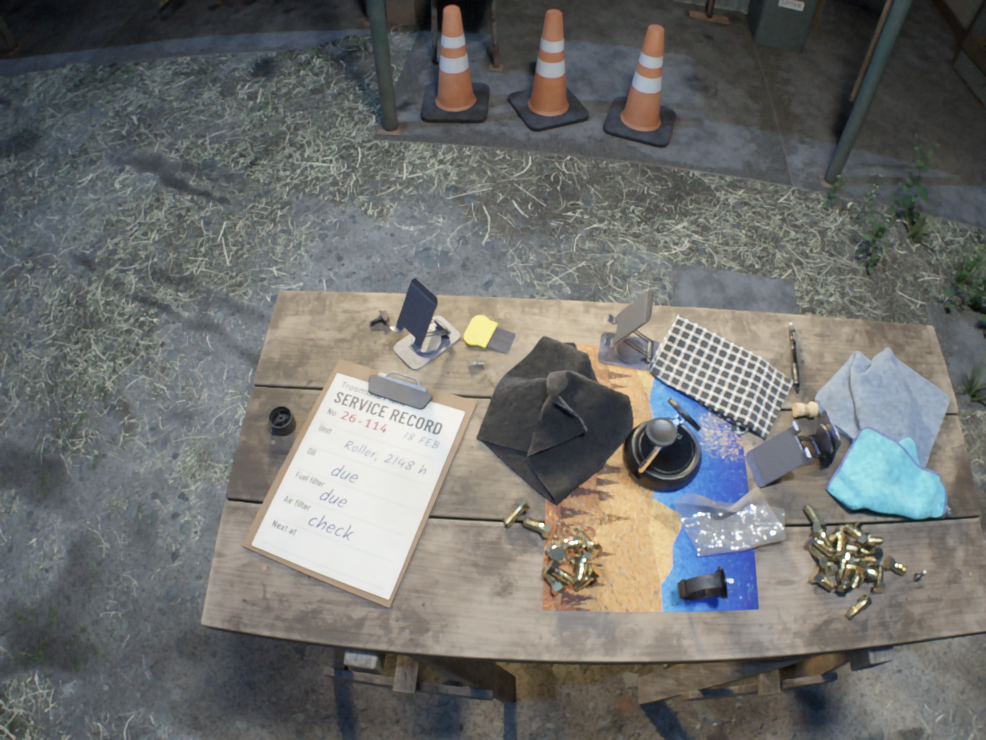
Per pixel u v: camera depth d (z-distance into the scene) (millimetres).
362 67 2889
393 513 923
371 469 959
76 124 2779
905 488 916
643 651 824
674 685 1355
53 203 2467
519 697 1517
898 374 1014
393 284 2190
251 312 2132
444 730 1470
